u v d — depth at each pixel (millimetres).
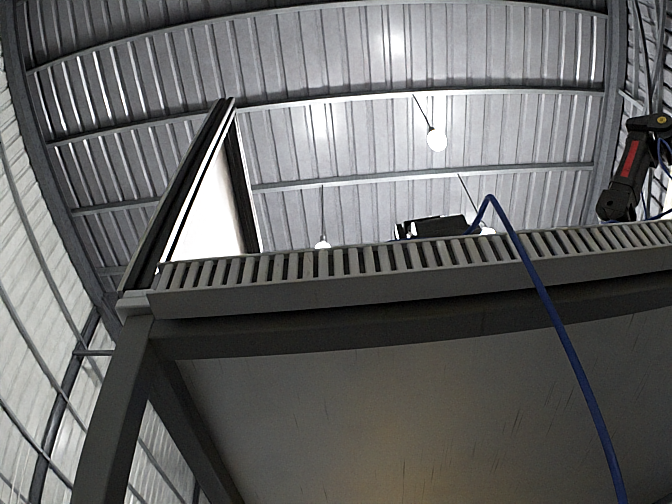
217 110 857
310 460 590
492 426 563
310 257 423
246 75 5712
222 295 403
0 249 5035
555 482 681
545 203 7035
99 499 284
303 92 5918
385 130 6252
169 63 5536
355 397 517
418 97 5967
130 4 4976
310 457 586
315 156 6489
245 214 1041
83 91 5640
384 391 512
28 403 5175
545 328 468
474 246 415
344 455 585
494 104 6023
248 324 421
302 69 5726
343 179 6592
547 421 567
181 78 5681
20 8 4625
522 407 544
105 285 7781
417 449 583
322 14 5267
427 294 408
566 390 532
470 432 567
